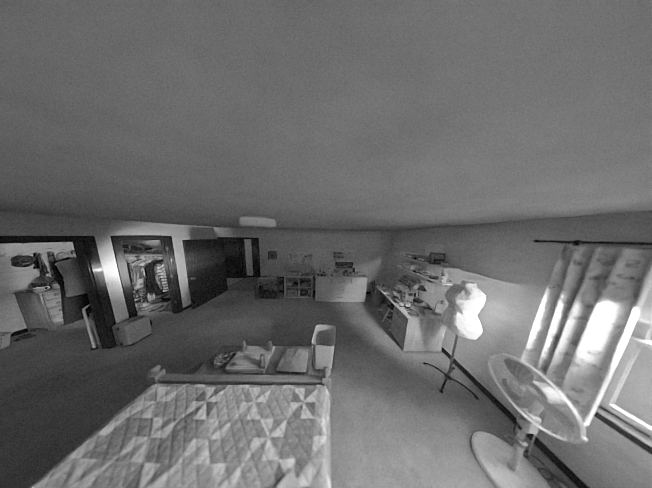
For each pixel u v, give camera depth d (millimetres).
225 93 168
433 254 1985
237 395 1031
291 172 376
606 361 788
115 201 777
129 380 1547
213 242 3479
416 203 692
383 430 1186
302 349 1559
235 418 902
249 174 394
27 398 1364
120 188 543
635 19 106
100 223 1843
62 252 2524
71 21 113
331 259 3857
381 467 996
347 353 1958
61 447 1060
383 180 418
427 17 107
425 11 104
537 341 1071
